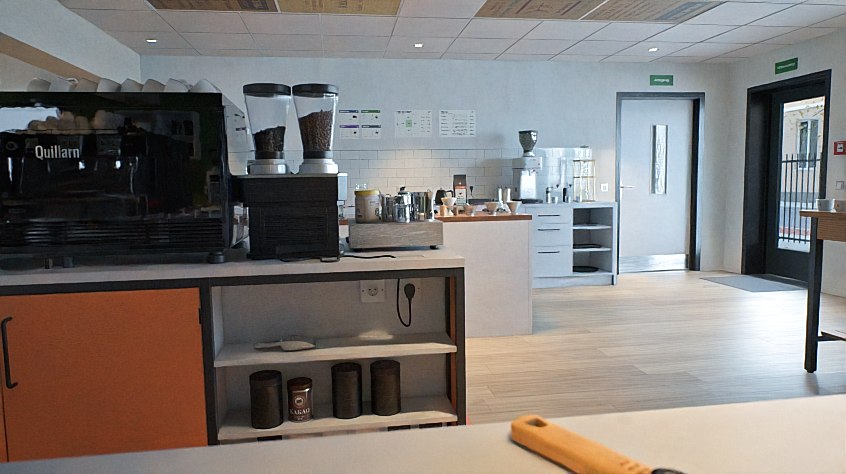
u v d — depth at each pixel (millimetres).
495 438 557
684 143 6935
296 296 2006
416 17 4677
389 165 6321
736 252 6797
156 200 1777
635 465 463
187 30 4939
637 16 4791
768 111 6518
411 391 2098
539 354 3762
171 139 1768
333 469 503
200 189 1794
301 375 2033
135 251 1783
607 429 573
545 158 6579
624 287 6024
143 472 503
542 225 5964
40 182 1724
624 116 6791
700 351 3765
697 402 2914
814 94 5935
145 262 1902
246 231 2130
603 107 6627
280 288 1995
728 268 6928
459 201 5915
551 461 510
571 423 589
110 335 1734
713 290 5782
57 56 4100
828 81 5455
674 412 612
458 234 4097
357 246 2059
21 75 5699
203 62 5940
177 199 1786
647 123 6842
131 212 1770
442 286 2081
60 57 4145
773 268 6569
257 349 1912
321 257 1951
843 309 4869
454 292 1909
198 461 521
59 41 4137
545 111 6529
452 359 2047
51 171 1726
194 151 1781
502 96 6440
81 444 1749
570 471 492
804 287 5854
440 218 4067
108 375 1743
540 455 521
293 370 2027
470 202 5996
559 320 4661
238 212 1961
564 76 6526
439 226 2097
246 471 502
